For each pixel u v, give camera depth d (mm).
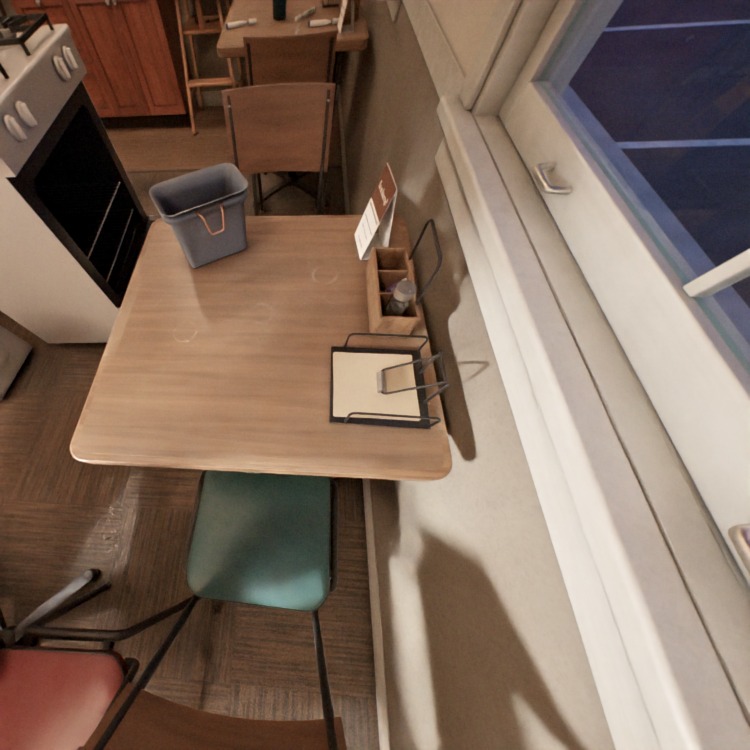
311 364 526
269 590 623
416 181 748
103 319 1304
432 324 630
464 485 493
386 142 1028
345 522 1095
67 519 1154
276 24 1261
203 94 2508
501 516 405
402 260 570
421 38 738
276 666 929
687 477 244
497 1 437
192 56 2233
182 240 568
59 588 1054
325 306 581
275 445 465
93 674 580
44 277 1069
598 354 297
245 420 486
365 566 1032
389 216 558
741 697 188
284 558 640
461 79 542
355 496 1133
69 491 1201
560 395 282
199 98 2481
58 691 567
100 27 1923
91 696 564
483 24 490
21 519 1164
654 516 236
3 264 1014
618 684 247
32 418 1354
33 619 958
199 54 2289
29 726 543
